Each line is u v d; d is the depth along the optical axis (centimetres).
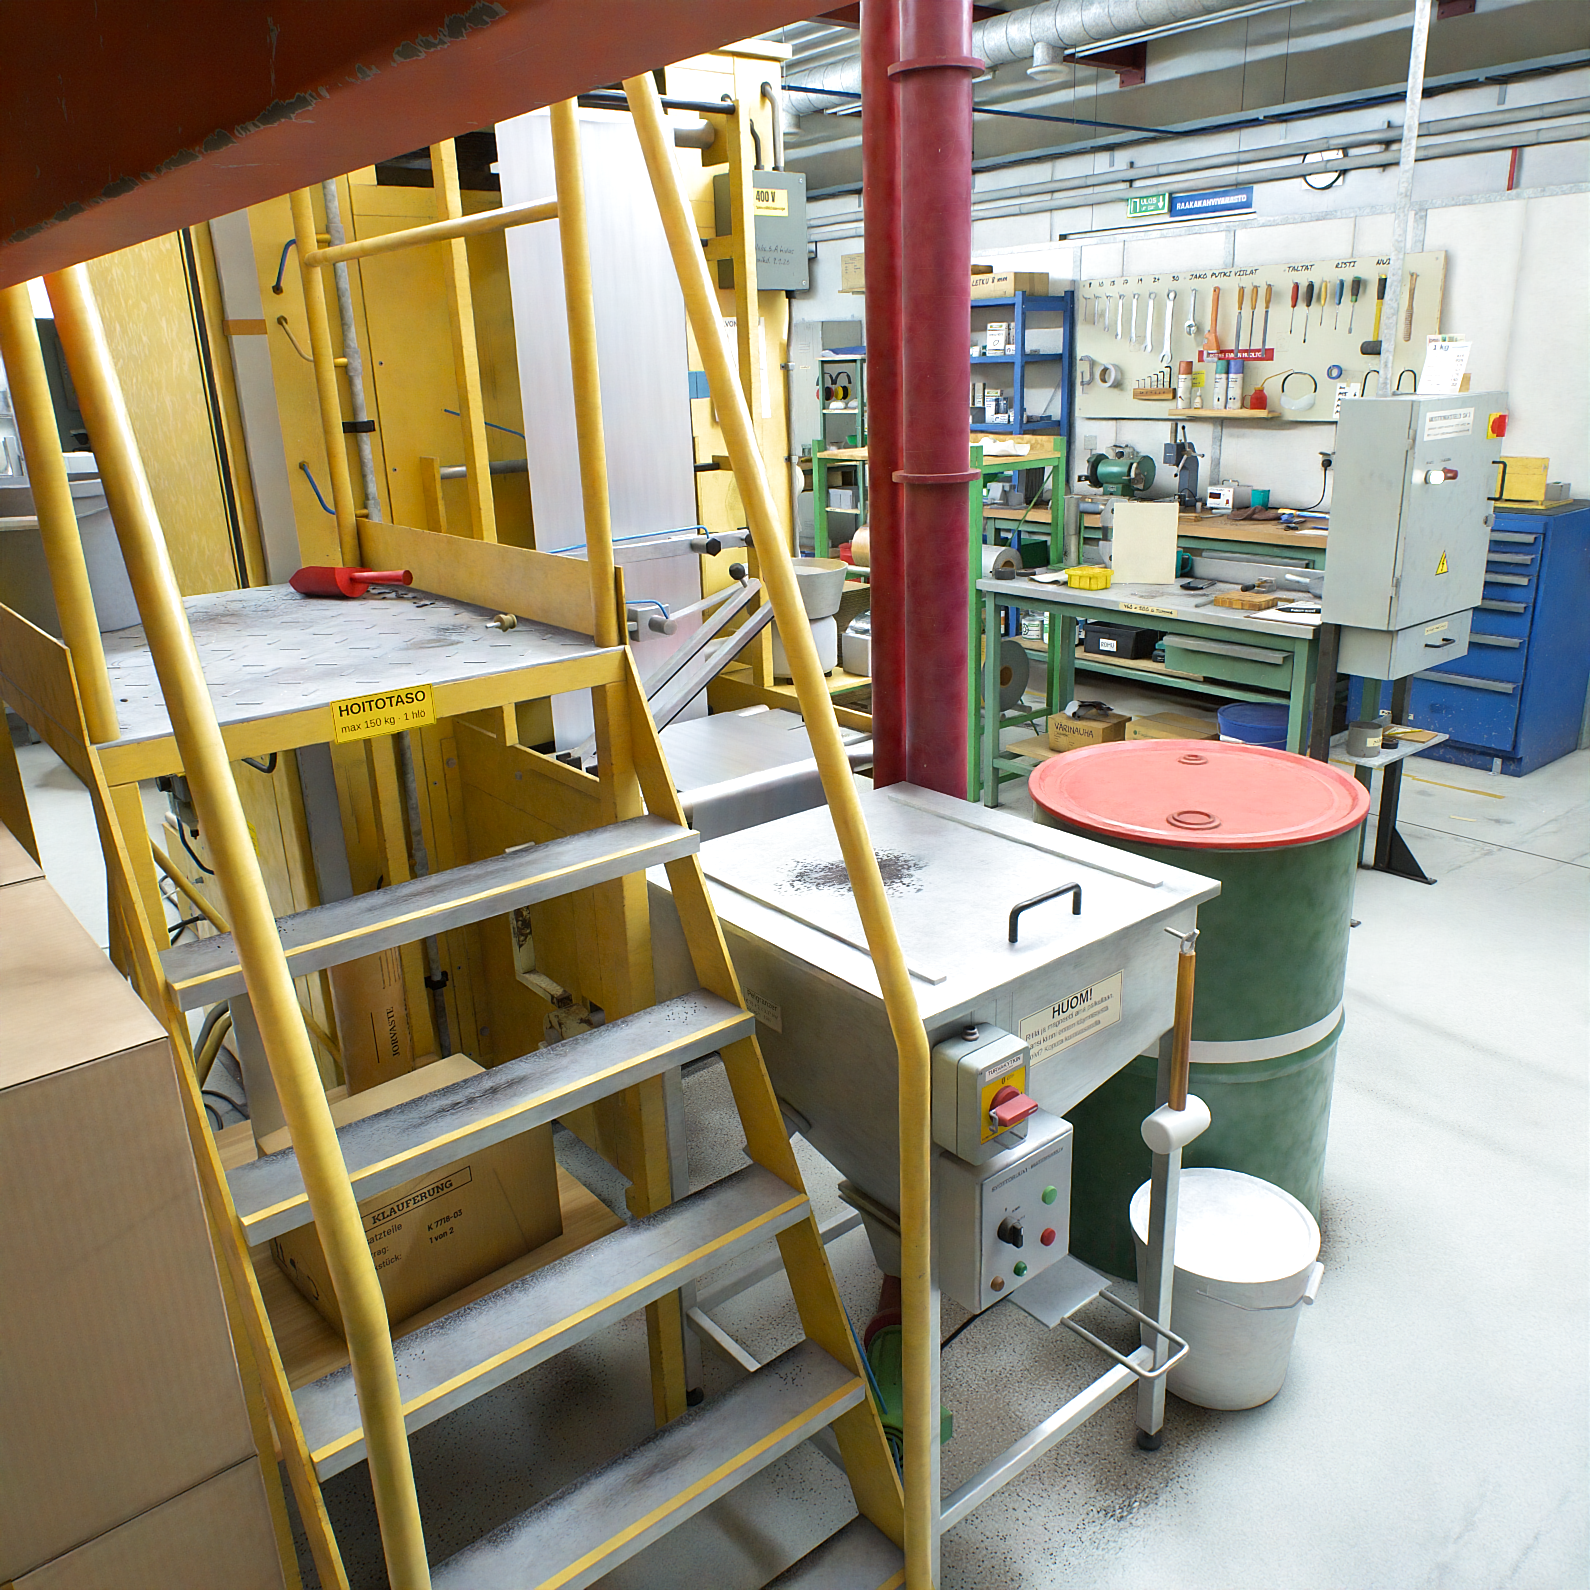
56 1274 87.1
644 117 134.5
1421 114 737.7
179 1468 95.9
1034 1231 157.1
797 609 135.1
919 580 207.3
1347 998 340.3
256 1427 158.5
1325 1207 259.2
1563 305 501.1
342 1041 231.6
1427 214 531.8
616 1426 212.3
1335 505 355.8
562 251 151.8
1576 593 495.9
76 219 46.2
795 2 21.2
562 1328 141.6
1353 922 381.6
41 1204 85.5
